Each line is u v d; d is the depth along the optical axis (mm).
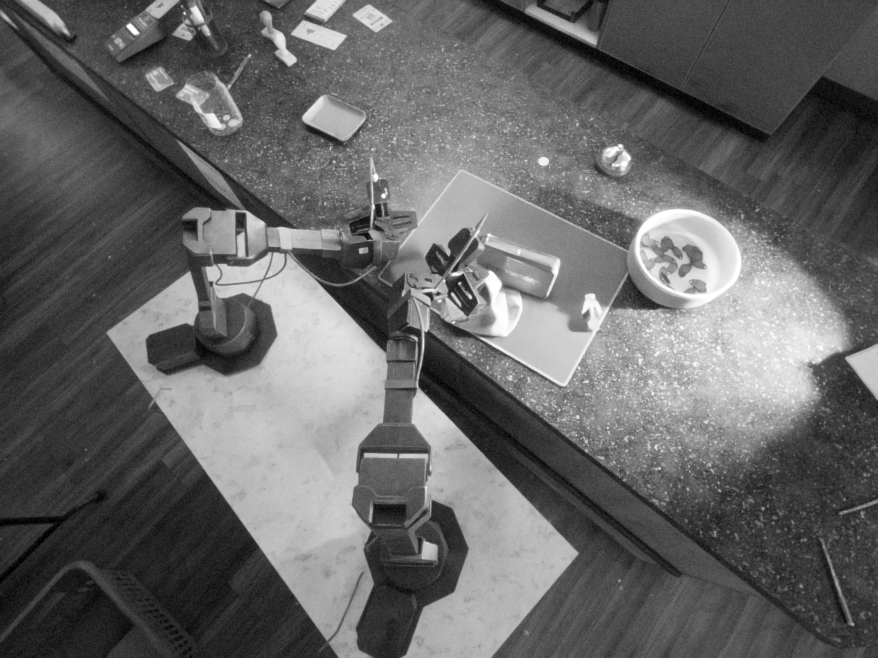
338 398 1069
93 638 1583
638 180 1112
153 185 2316
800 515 826
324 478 1004
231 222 785
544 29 2615
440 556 865
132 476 1786
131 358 1125
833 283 993
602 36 2363
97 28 1389
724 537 817
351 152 1175
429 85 1254
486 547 942
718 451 872
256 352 1109
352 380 1084
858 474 849
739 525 824
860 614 768
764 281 1001
